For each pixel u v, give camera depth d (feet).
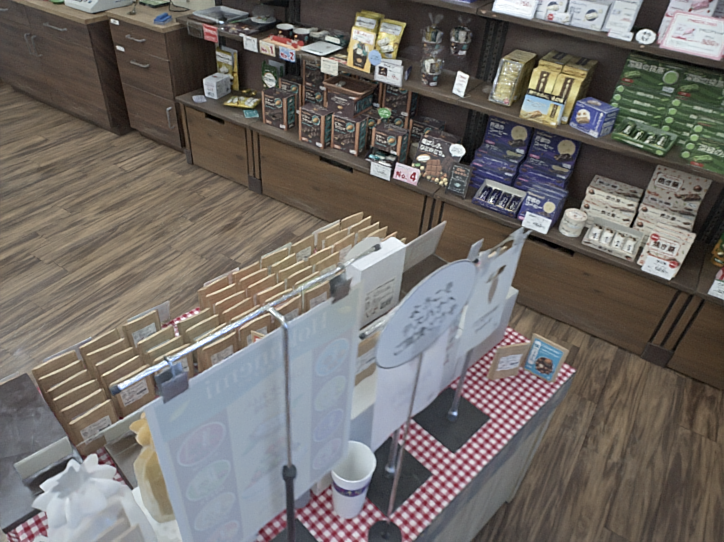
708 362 7.808
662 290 7.641
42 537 3.518
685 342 7.845
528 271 8.683
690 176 7.723
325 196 10.292
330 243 5.688
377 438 3.355
